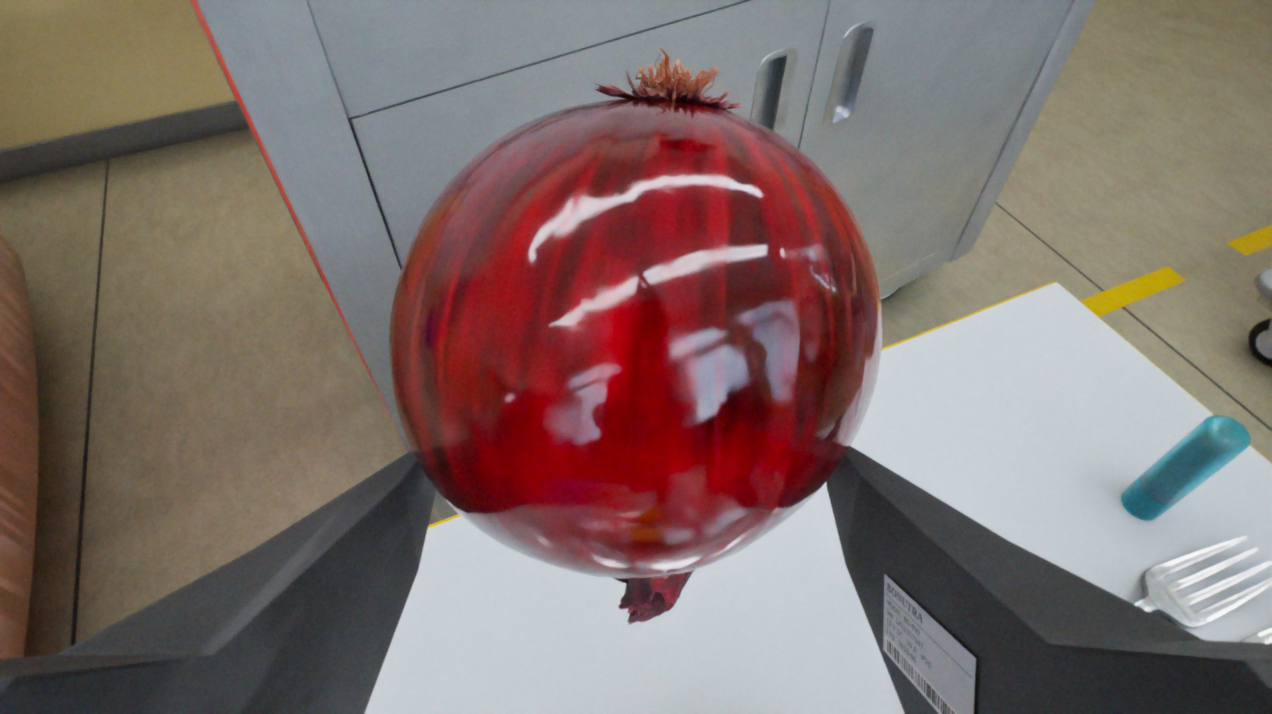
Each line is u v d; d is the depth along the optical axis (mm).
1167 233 1614
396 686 292
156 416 1268
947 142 1069
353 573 95
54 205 1660
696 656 301
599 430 81
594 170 85
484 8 533
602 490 84
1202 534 338
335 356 1362
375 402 1291
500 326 83
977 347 415
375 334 686
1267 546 334
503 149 96
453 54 544
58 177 1731
